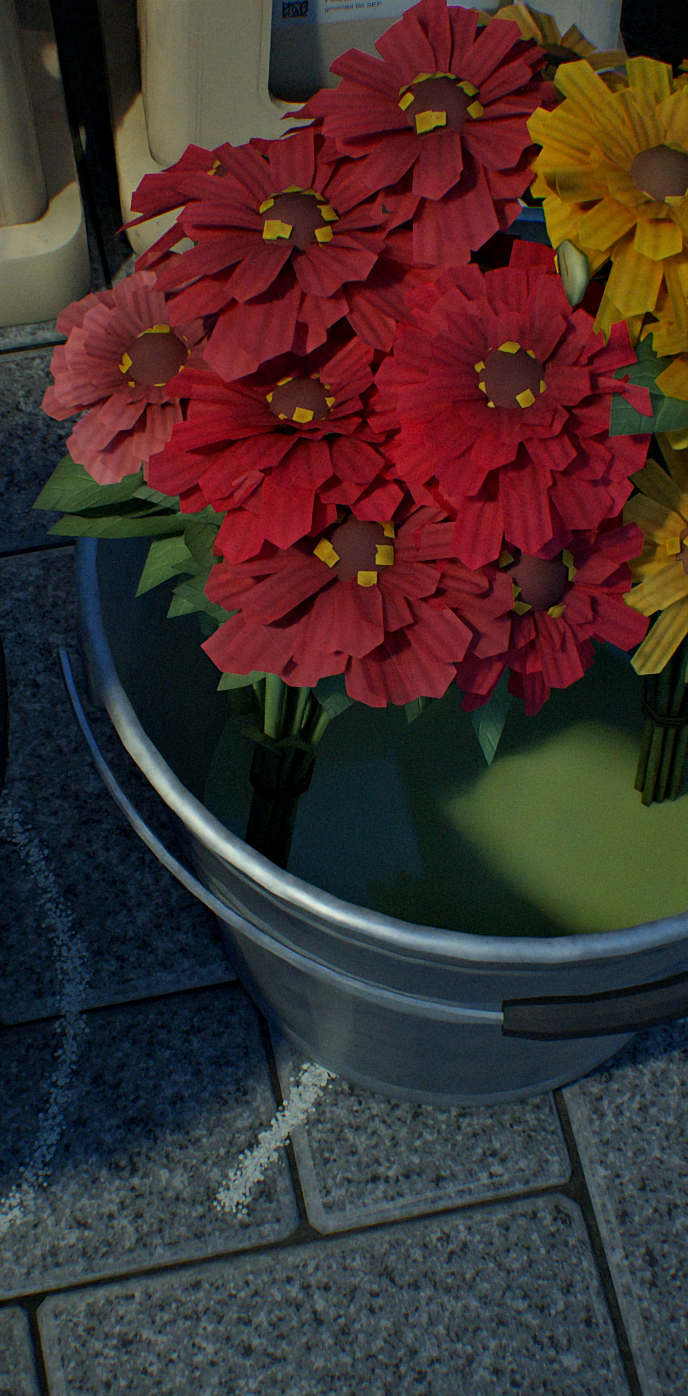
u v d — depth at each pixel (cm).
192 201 68.1
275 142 69.9
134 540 82.1
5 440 110.8
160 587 86.1
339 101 64.1
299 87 111.8
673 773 94.9
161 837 101.7
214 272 61.6
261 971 89.5
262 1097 96.7
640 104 61.3
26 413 111.6
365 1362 91.9
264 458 60.9
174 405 64.2
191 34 104.2
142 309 65.3
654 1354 92.3
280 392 62.4
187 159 69.4
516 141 61.9
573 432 59.6
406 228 63.6
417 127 63.1
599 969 75.4
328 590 60.8
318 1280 93.3
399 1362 91.9
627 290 60.2
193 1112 96.2
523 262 62.1
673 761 94.0
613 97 61.4
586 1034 71.3
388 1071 92.7
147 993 98.8
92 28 122.4
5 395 112.0
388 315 61.1
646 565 62.9
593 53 70.6
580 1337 92.5
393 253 62.4
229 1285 93.1
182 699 91.3
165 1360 91.7
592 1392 91.5
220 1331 92.3
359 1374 91.7
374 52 110.2
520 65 63.4
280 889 71.7
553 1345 92.3
